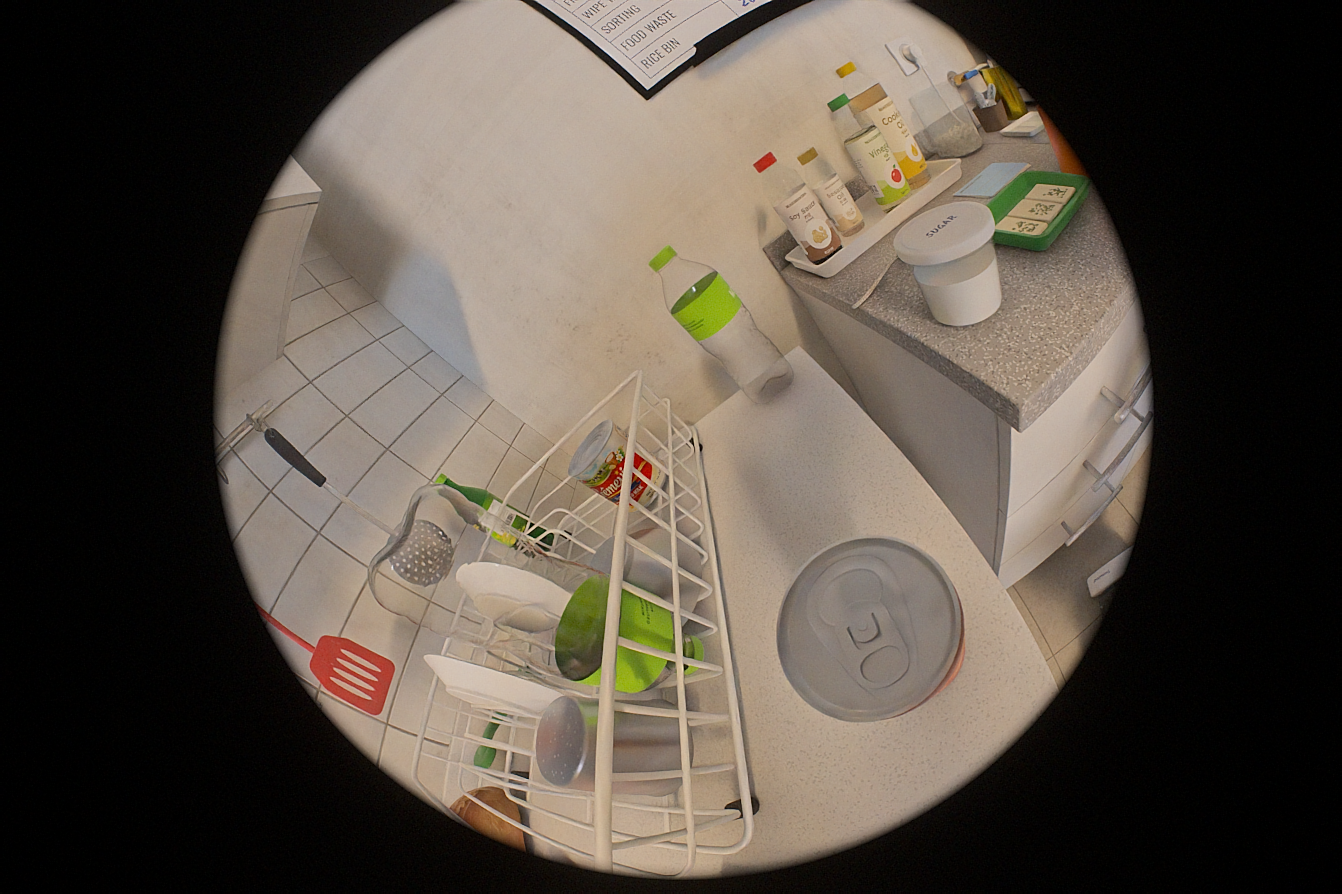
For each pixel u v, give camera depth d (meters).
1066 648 0.312
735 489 0.310
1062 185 0.171
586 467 0.321
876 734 0.104
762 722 0.147
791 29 0.344
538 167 0.479
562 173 0.491
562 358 0.697
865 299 0.348
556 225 0.543
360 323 0.503
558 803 0.159
